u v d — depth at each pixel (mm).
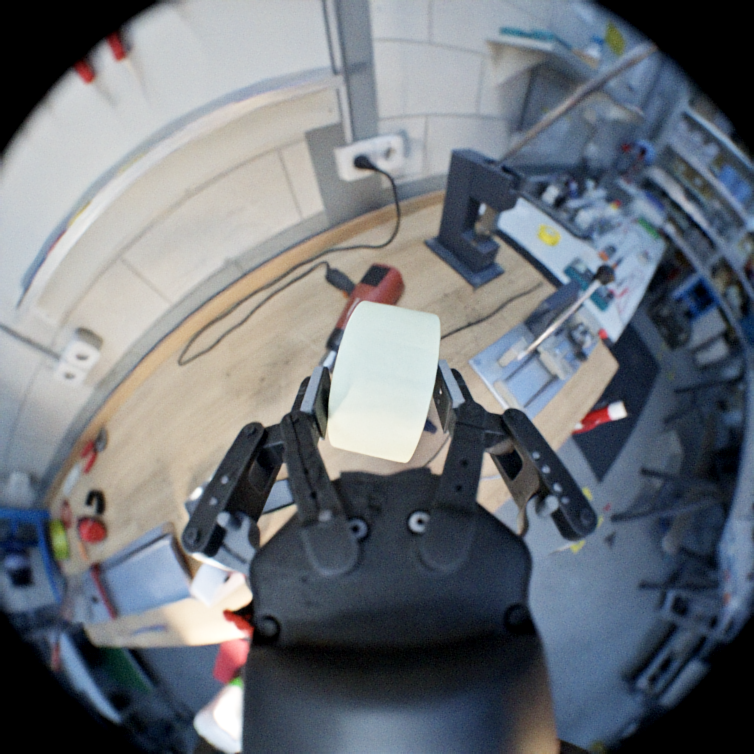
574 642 658
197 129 150
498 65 206
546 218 614
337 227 539
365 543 53
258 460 91
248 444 82
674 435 923
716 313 781
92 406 404
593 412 498
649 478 993
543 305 378
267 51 106
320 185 423
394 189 371
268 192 375
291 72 160
